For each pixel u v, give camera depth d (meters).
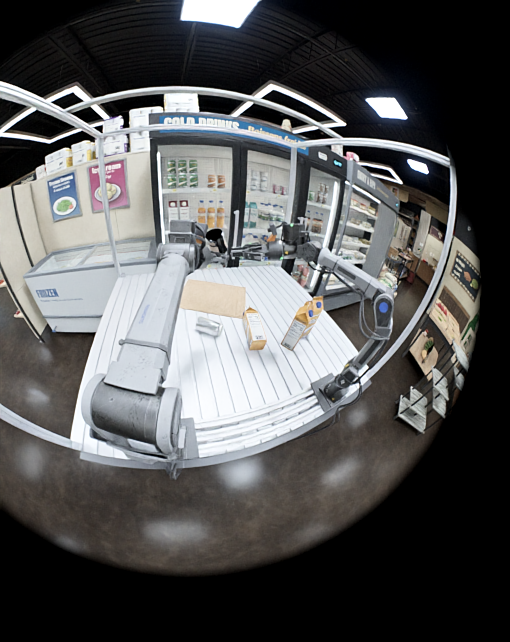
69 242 1.786
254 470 0.627
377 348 0.239
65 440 0.274
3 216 0.941
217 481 0.594
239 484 0.549
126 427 0.098
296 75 0.958
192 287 1.082
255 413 0.417
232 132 0.760
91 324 1.652
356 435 0.530
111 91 1.901
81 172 1.373
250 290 1.048
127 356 0.145
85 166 1.347
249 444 0.348
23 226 1.288
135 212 1.734
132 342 0.157
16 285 1.220
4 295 2.377
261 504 0.356
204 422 0.413
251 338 0.652
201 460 0.320
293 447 0.706
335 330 0.694
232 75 1.578
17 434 0.549
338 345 0.611
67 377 1.251
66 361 1.407
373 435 0.410
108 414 0.102
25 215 1.292
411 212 2.626
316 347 0.631
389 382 0.748
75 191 1.470
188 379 0.575
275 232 0.475
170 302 0.207
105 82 1.490
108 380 0.124
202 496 0.494
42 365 1.296
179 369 0.612
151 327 0.175
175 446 0.112
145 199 1.671
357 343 1.378
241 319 0.836
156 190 1.032
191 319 0.849
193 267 0.323
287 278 1.165
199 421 0.413
